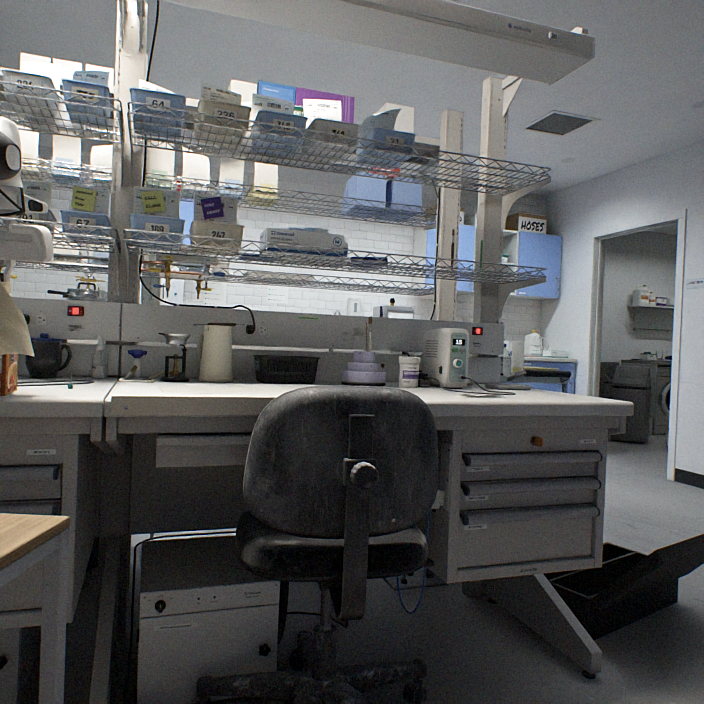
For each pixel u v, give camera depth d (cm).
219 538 193.4
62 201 481.6
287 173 289.1
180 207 478.6
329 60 348.1
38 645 179.3
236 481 199.3
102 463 188.3
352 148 185.6
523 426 161.0
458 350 192.6
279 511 124.2
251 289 532.4
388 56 340.5
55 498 126.6
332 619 209.0
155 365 190.6
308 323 205.3
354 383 190.9
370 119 201.8
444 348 193.9
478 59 192.1
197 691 149.7
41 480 125.6
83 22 316.3
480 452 158.3
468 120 431.3
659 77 353.2
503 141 232.6
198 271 237.2
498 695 167.5
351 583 120.0
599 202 554.3
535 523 165.8
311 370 190.9
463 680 174.4
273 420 122.8
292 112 194.5
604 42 316.0
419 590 237.5
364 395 123.4
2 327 119.6
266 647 158.5
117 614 186.6
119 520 190.3
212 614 156.0
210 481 196.5
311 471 123.6
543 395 181.6
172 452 132.9
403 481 128.8
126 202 188.9
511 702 164.4
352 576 119.9
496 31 176.6
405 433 127.5
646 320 794.7
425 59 342.3
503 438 160.5
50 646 86.8
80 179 236.7
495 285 232.9
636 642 201.5
